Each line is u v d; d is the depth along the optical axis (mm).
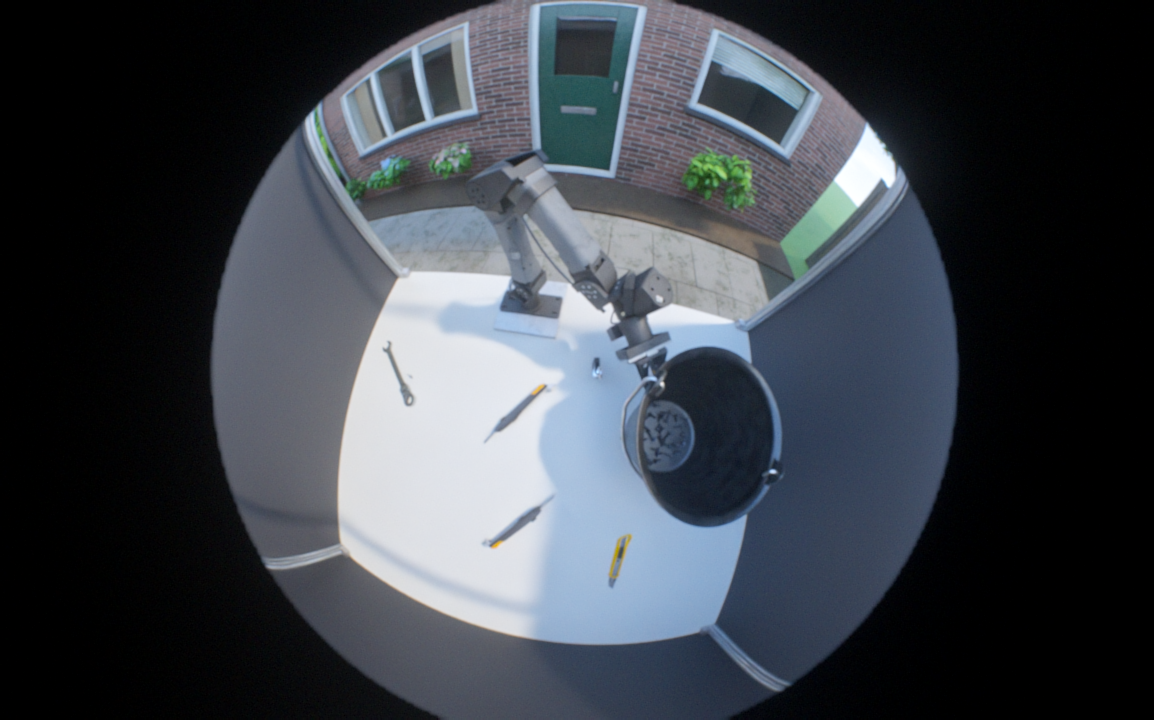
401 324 606
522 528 471
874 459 172
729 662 177
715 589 425
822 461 312
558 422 558
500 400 563
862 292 232
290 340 256
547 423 556
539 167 242
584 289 379
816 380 378
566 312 652
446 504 468
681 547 474
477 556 433
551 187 265
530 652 294
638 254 1721
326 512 331
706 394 480
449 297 645
